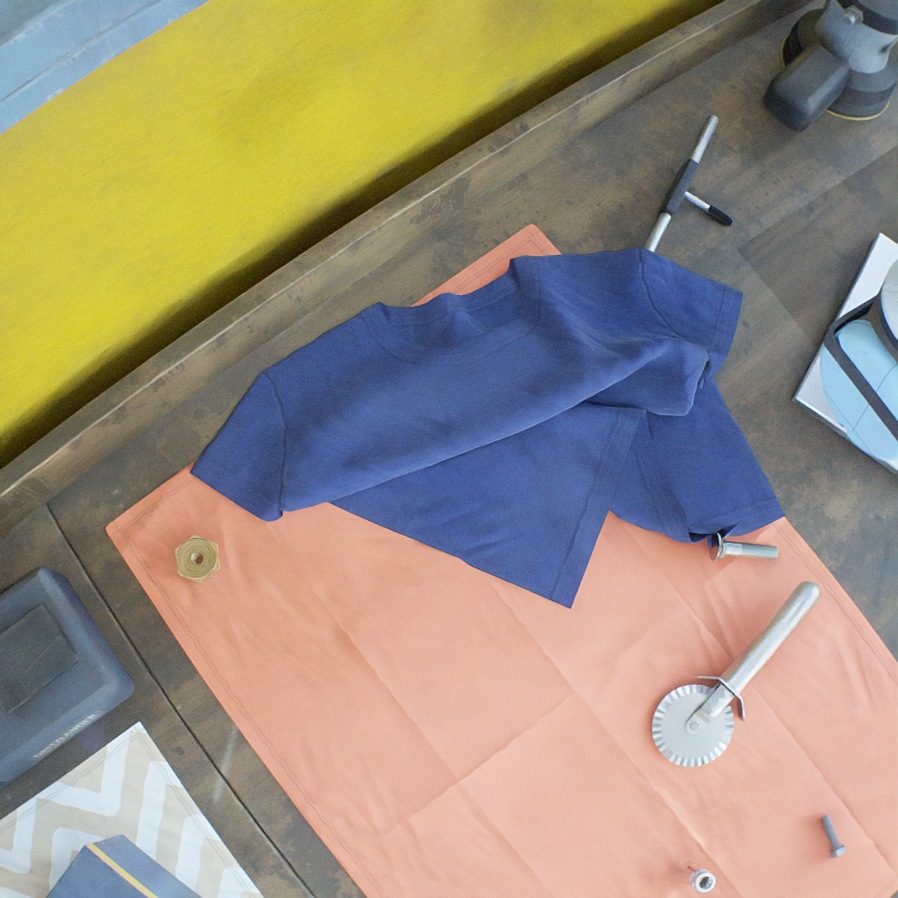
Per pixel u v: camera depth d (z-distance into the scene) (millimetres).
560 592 663
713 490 683
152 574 672
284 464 685
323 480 677
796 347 721
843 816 608
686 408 685
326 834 615
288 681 649
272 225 683
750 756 626
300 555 676
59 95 435
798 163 775
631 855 607
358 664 652
